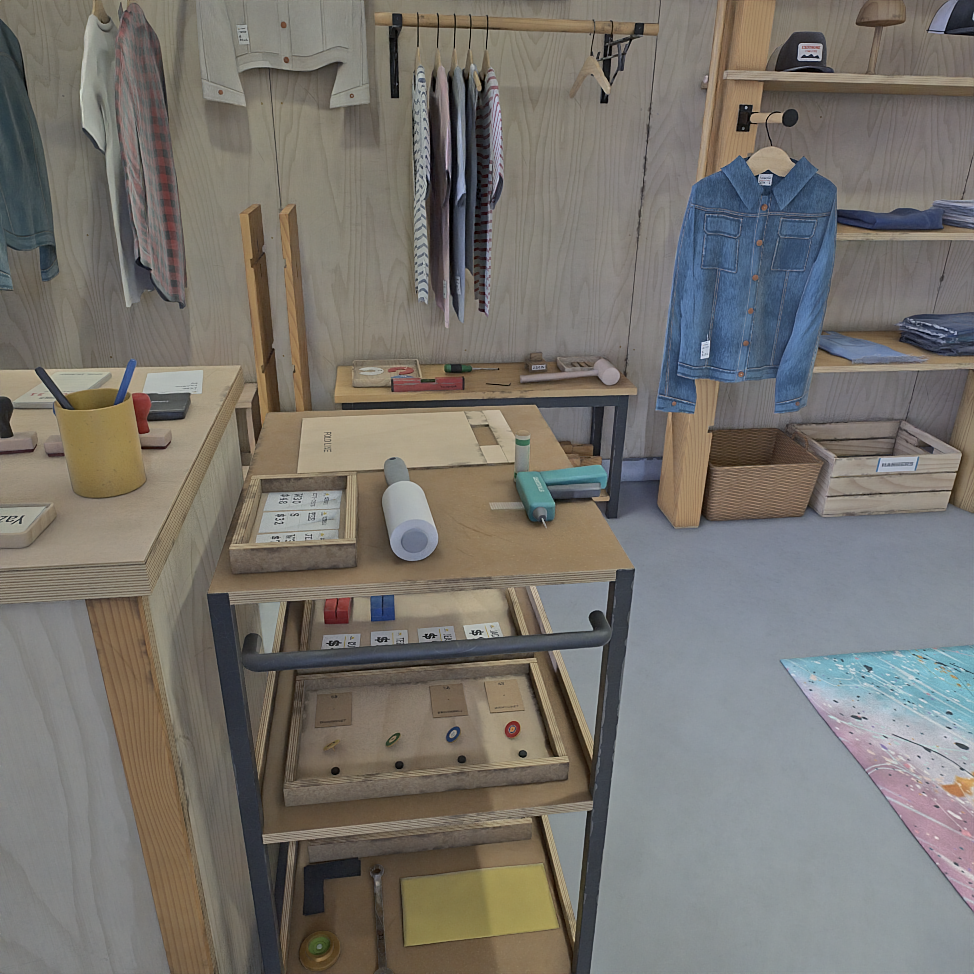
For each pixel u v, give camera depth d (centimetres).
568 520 95.6
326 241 263.1
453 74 223.4
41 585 69.0
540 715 112.1
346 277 268.9
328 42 231.5
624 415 269.6
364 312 274.6
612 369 263.1
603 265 279.9
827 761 177.9
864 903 145.3
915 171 282.1
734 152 228.4
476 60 247.2
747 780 172.2
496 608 136.7
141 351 269.3
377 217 262.3
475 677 119.5
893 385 317.0
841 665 209.0
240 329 271.0
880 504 291.3
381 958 117.0
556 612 230.2
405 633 129.3
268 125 246.4
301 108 245.8
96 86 194.1
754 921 141.6
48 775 79.7
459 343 284.1
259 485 96.7
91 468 78.9
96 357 268.0
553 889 128.6
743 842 157.2
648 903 144.5
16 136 216.5
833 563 259.4
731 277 221.2
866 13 235.1
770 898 145.9
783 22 255.5
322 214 259.5
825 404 316.1
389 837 132.5
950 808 165.5
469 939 120.5
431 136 246.7
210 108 242.2
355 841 131.7
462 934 121.0
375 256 267.4
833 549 268.0
